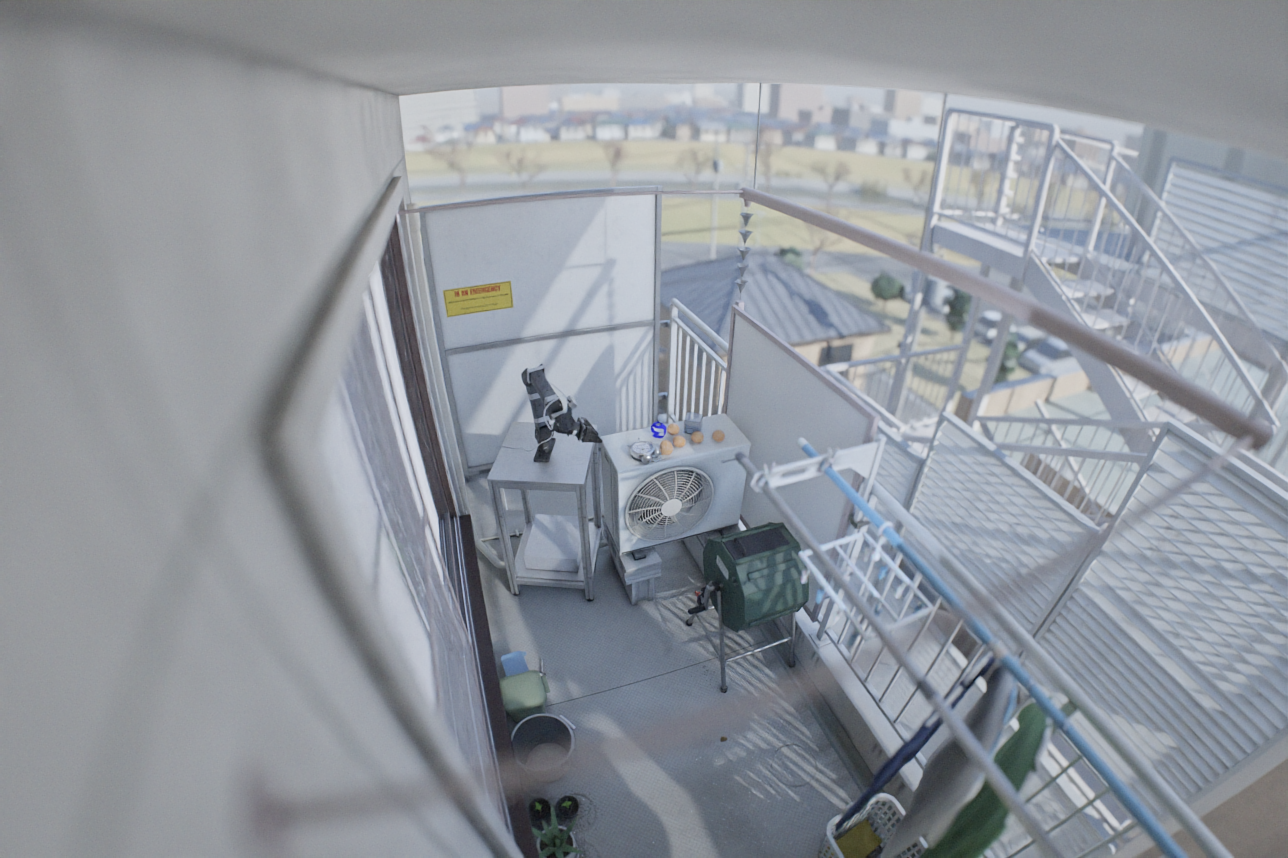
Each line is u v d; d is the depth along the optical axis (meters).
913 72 0.833
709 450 2.573
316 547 0.508
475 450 3.650
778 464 2.524
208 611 0.294
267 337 0.499
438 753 0.770
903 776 1.822
